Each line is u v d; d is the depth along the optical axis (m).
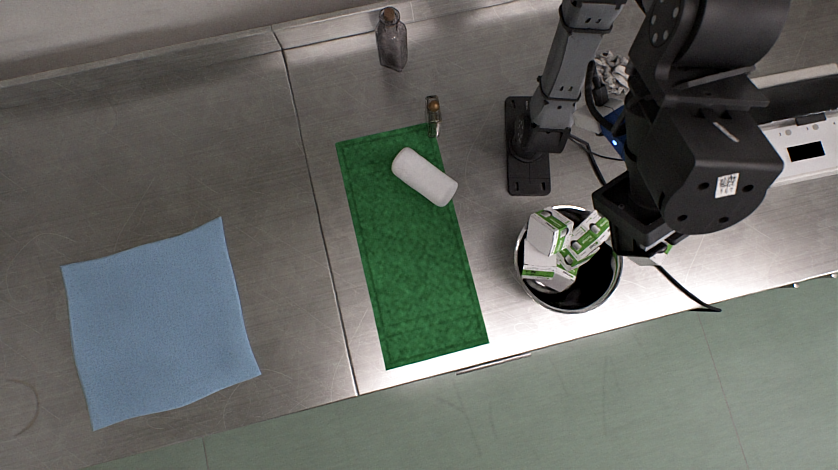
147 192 0.790
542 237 0.669
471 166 0.812
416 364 0.760
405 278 0.776
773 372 1.613
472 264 0.787
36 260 0.768
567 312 0.678
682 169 0.279
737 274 0.796
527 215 0.802
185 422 0.737
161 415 0.738
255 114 0.816
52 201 0.784
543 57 0.846
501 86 0.836
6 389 0.737
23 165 0.791
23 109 0.806
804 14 0.873
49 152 0.796
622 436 1.568
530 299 0.780
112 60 0.760
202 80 0.822
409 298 0.771
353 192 0.795
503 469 1.542
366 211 0.791
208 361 0.748
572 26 0.527
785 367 1.616
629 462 1.556
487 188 0.807
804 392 1.605
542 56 0.847
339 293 0.773
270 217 0.789
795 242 0.807
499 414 1.568
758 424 1.585
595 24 0.522
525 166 0.804
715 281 0.793
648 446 1.565
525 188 0.798
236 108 0.816
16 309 0.756
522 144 0.697
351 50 0.838
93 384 0.737
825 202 0.820
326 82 0.828
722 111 0.303
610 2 0.495
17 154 0.794
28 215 0.779
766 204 0.816
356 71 0.833
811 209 0.817
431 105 0.733
